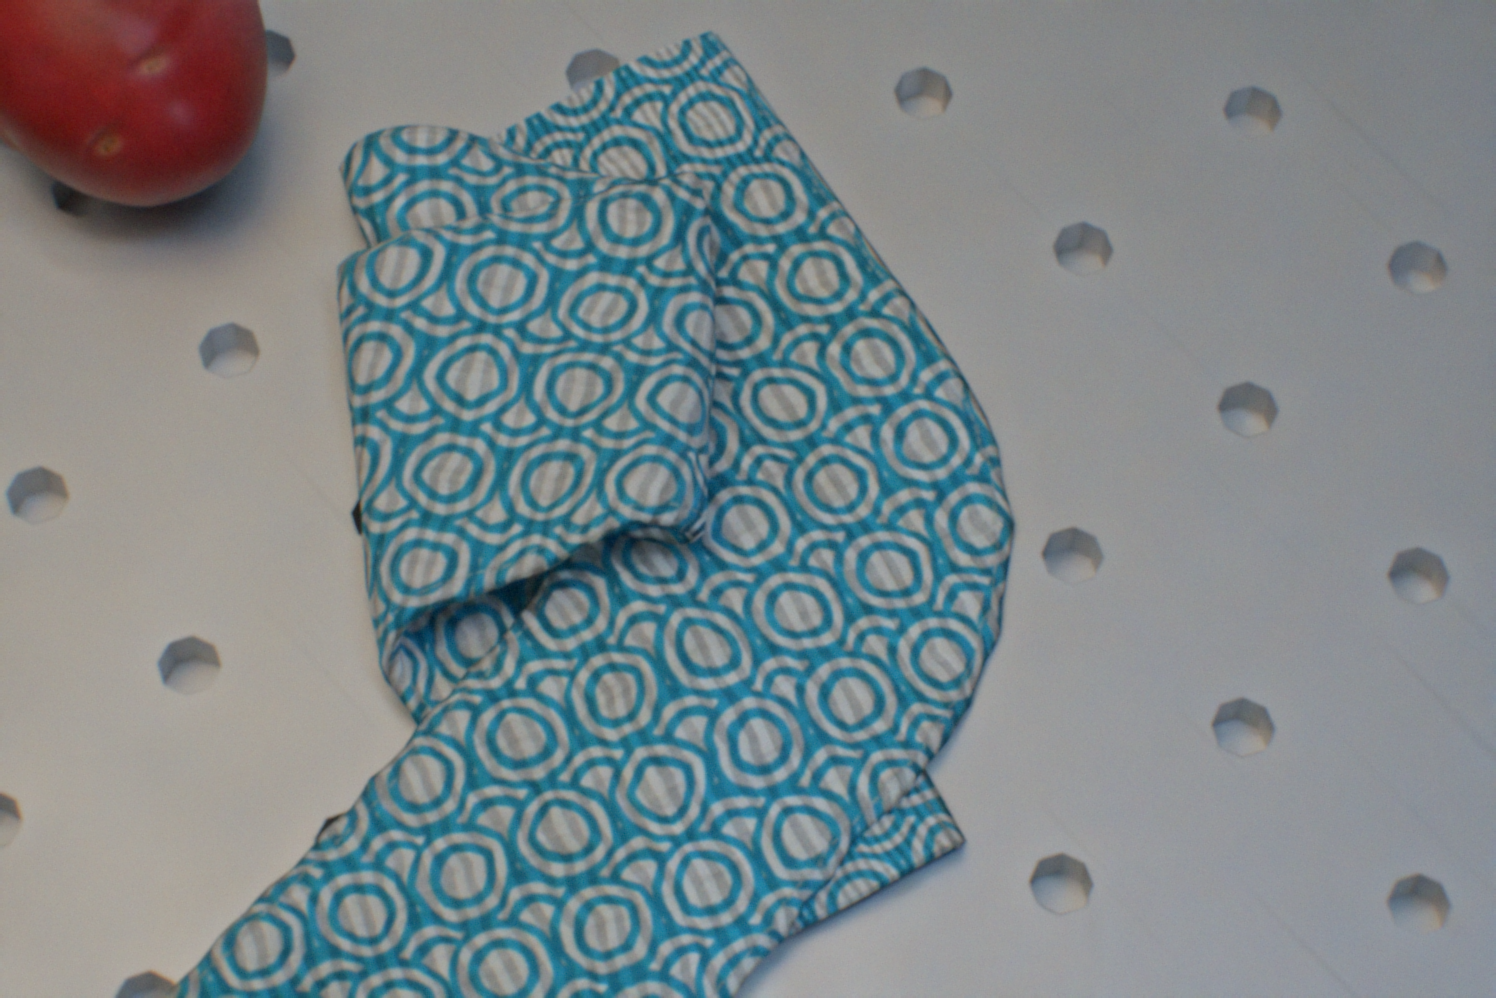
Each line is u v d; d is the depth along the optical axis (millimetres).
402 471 844
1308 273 887
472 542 834
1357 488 867
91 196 904
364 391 853
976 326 881
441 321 854
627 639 835
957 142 899
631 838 824
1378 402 875
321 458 866
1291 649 852
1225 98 904
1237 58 908
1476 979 824
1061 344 879
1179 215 892
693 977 813
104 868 829
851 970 823
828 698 836
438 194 871
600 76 918
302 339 877
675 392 841
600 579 840
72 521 859
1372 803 839
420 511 839
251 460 866
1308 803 839
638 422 836
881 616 847
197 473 864
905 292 881
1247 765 842
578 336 854
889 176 895
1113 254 888
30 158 865
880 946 825
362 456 850
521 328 854
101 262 884
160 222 888
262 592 854
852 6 912
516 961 816
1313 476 868
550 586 844
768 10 911
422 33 908
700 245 868
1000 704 846
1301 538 862
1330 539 862
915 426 866
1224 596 857
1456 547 862
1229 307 884
